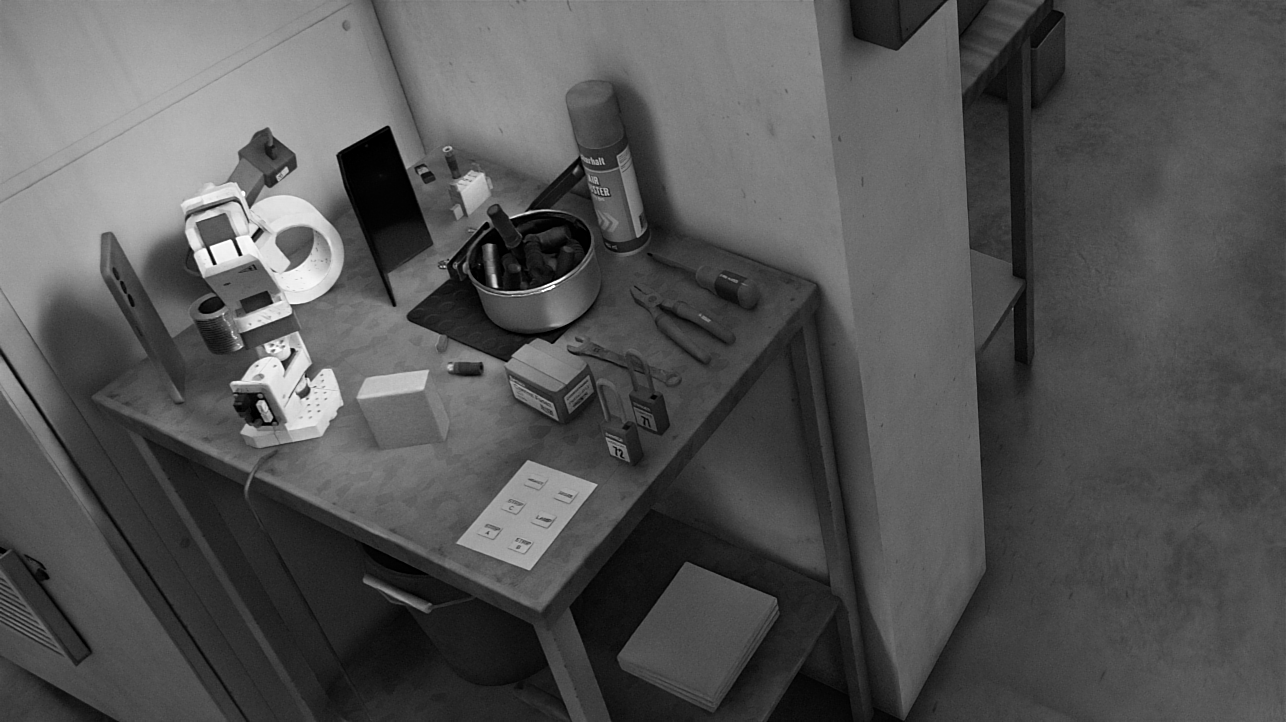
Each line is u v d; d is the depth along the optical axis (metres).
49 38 1.311
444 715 1.772
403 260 1.587
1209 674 2.309
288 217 1.469
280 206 1.477
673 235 1.673
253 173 1.390
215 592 1.649
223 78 1.499
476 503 1.329
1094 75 3.788
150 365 1.433
